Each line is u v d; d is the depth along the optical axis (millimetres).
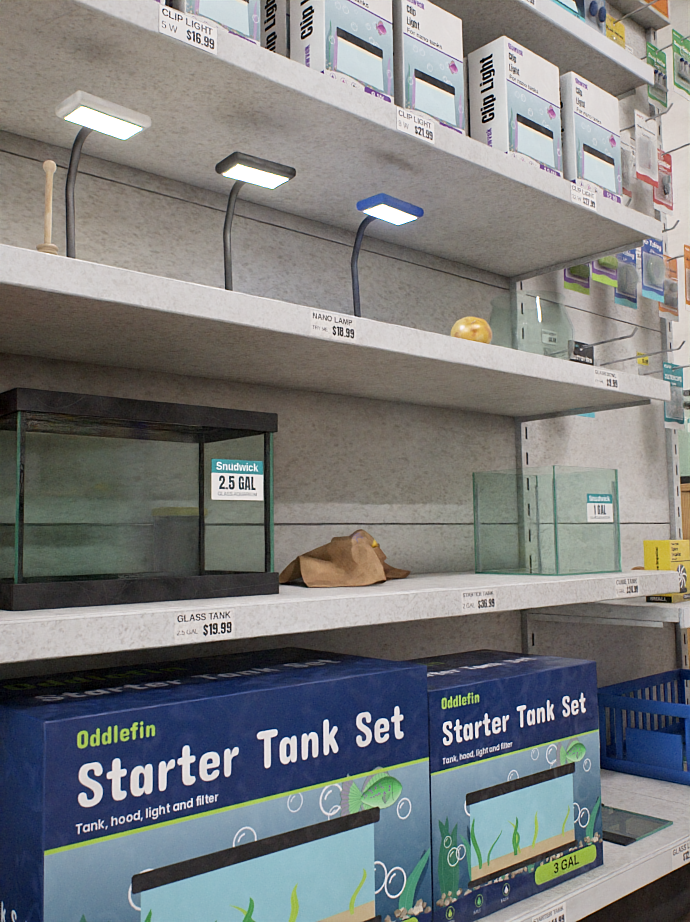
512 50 1325
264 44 1156
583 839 1168
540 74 1370
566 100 1422
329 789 895
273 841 846
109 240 1195
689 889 1341
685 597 1591
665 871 1243
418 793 974
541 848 1110
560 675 1163
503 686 1088
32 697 825
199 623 860
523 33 1406
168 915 769
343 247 1482
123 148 1162
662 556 1571
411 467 1549
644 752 1619
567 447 1867
